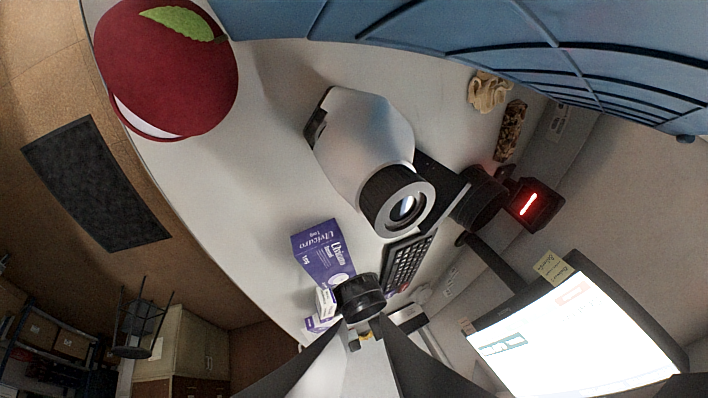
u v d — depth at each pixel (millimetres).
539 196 265
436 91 163
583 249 257
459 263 608
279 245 213
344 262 236
